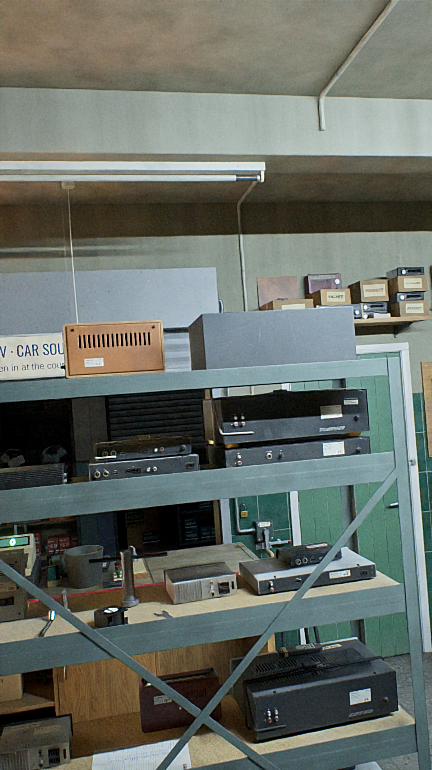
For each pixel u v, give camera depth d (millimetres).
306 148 2637
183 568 1884
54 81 2379
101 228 3894
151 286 3748
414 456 4276
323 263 4195
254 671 1939
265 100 2605
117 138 2472
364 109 2698
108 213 3905
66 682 3049
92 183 3521
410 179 3862
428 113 2762
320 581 1793
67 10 1955
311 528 4123
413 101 2748
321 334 1715
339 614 1641
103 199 3814
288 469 1623
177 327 3775
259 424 1715
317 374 1648
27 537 3317
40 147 2409
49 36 2086
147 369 1752
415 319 3995
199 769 1553
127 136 2481
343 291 3949
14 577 1472
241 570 1936
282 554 1901
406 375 4282
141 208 3949
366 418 1787
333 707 1733
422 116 2756
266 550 3948
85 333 1711
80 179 2536
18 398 1488
